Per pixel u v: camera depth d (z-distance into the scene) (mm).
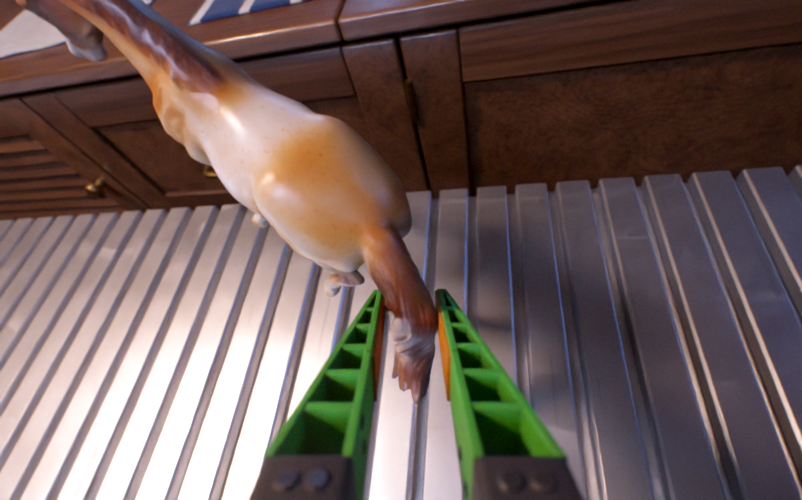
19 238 461
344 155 136
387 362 275
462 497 222
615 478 211
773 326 233
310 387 104
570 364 258
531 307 273
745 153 422
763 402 214
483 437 96
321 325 303
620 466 213
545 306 271
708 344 235
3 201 738
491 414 94
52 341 358
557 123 421
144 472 281
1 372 352
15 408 327
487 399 111
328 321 303
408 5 330
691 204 300
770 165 431
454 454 235
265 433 268
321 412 95
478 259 303
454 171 495
